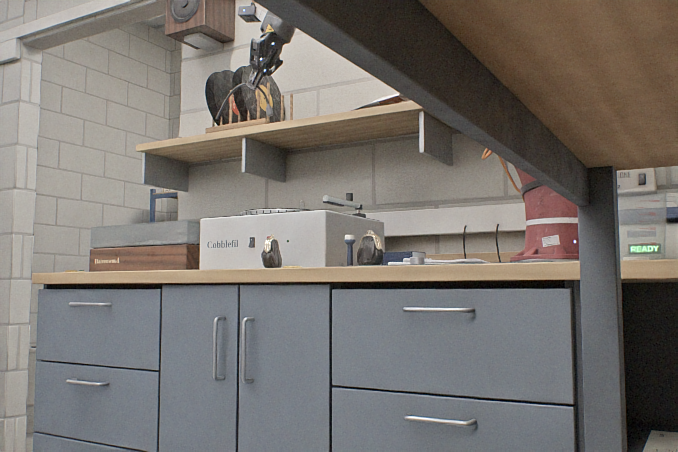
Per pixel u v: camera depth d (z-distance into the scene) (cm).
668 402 169.2
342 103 228.8
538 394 125.4
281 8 19.3
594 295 63.4
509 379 128.4
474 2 27.4
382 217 211.3
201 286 170.0
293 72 240.4
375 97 222.4
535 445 124.8
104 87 552.1
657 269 115.4
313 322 152.0
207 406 165.7
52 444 194.3
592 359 63.0
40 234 492.2
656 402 170.6
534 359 126.3
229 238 187.1
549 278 124.7
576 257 137.0
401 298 141.4
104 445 183.4
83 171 529.5
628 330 175.5
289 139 221.4
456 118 31.7
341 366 147.4
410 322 139.9
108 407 183.5
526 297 128.1
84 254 526.5
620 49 32.7
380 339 143.1
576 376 124.1
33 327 483.2
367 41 22.7
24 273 322.2
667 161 61.4
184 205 262.0
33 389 377.9
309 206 232.1
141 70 590.0
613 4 27.5
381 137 218.6
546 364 125.1
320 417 149.0
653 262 115.8
